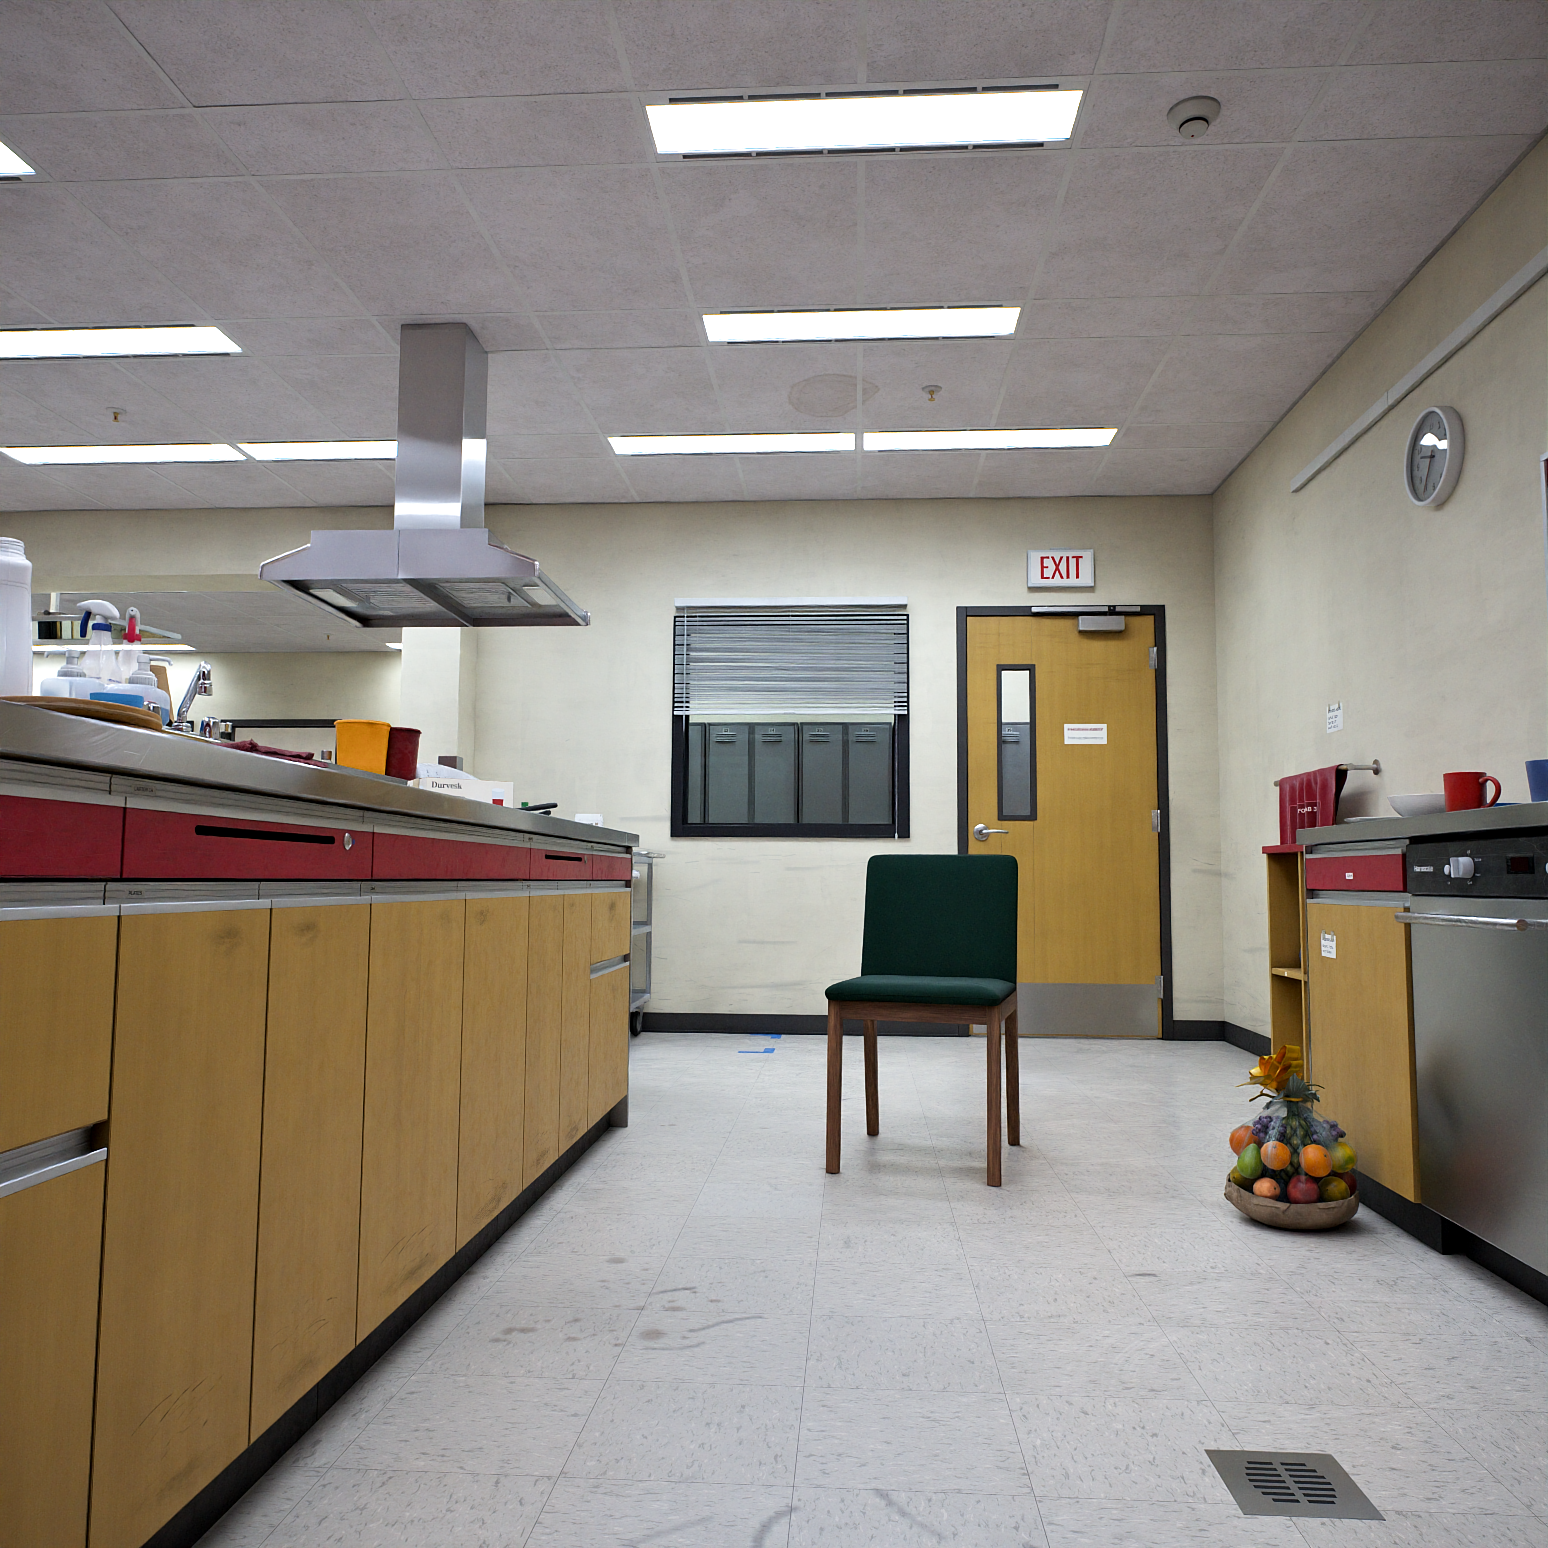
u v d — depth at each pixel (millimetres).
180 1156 1266
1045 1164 3298
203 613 9057
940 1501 1502
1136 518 6138
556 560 6320
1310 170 3332
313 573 3977
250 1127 1413
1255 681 5460
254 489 6145
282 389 4884
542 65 2924
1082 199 3481
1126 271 3890
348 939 1685
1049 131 3178
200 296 4102
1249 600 5545
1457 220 3578
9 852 1010
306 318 4255
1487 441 3456
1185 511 6125
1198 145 3221
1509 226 3341
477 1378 1862
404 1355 1949
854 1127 3774
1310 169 3328
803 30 2797
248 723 10556
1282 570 5116
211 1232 1328
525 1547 1393
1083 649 6103
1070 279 3944
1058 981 5976
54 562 6504
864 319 4250
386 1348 1960
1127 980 5954
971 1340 2030
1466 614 3573
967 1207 2858
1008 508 6186
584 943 3151
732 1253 2493
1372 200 3476
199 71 2958
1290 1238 2627
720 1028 6060
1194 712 6038
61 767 1099
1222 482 5927
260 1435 1438
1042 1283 2321
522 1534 1420
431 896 2014
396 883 1904
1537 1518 1472
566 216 3590
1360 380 4327
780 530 6255
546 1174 2974
